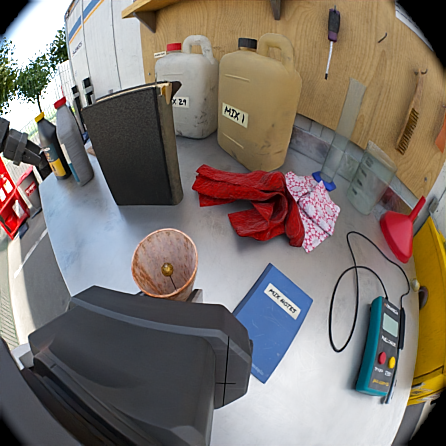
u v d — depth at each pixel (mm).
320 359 162
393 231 252
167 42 458
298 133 428
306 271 241
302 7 175
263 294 217
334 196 351
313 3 145
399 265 227
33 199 1378
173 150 248
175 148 253
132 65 658
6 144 125
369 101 242
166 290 161
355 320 181
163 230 129
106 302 73
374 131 281
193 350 53
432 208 197
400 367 98
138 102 177
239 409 136
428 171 167
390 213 281
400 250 228
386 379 86
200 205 317
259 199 280
